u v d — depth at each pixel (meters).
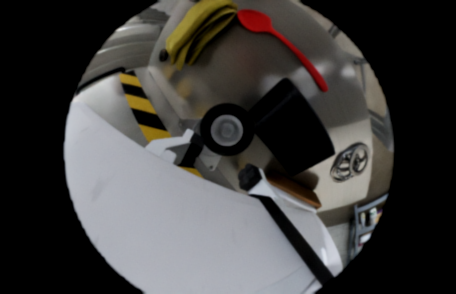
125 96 0.154
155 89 0.214
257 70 0.115
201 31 0.089
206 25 0.074
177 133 0.228
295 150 0.090
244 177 0.090
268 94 0.095
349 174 0.104
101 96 0.104
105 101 0.114
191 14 0.055
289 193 0.149
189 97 0.194
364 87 0.249
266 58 0.100
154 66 0.188
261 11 0.052
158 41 0.136
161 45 0.142
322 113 0.101
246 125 0.124
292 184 0.163
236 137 0.122
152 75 0.210
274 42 0.081
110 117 0.124
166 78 0.194
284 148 0.095
